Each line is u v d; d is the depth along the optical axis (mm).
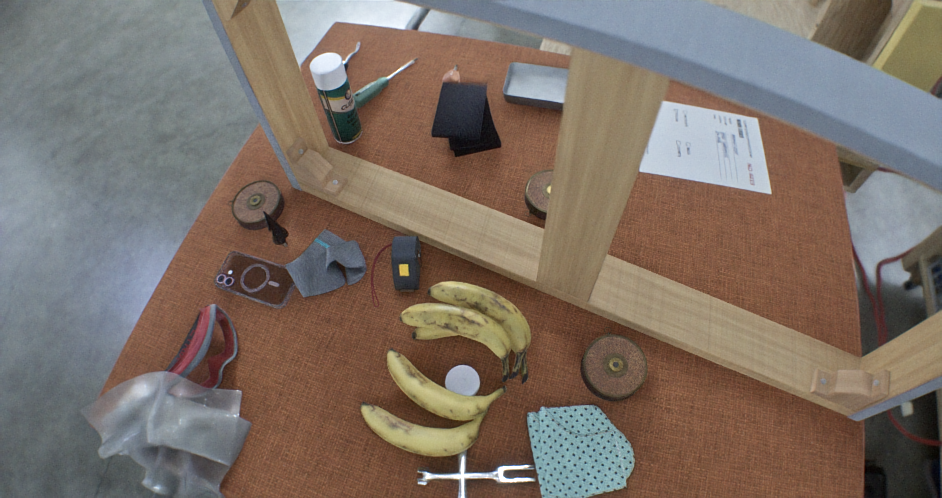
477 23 2618
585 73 433
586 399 730
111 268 1850
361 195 893
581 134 498
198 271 842
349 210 904
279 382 742
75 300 1771
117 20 2846
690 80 384
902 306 1740
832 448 674
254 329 786
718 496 649
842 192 930
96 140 2244
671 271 839
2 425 1480
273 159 973
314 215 902
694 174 947
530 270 814
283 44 722
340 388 739
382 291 823
